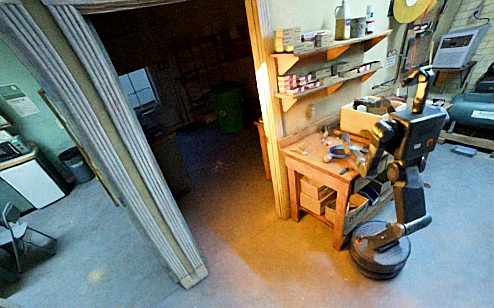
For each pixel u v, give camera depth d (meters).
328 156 1.740
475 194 2.458
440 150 3.216
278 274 2.168
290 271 2.170
